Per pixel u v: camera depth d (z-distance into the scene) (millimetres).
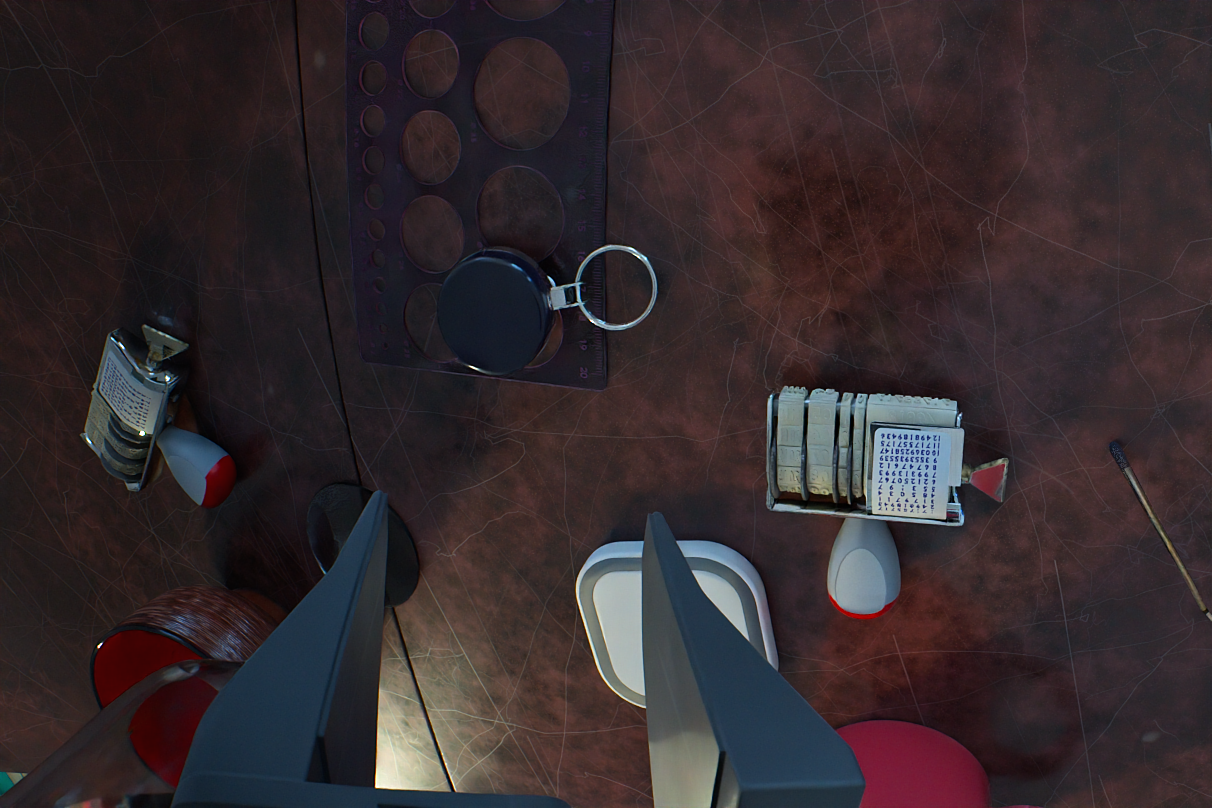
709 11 270
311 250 297
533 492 342
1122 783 404
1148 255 305
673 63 276
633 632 357
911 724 386
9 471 338
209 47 261
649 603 193
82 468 337
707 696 158
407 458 335
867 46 276
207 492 316
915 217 299
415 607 366
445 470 338
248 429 329
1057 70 279
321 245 297
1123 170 293
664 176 292
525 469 338
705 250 303
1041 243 303
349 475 339
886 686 380
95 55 260
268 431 330
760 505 344
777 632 369
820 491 321
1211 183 294
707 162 290
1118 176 294
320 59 267
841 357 320
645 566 200
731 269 306
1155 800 409
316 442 332
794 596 361
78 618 377
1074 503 344
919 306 312
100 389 298
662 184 293
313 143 280
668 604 179
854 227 300
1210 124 286
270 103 272
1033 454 335
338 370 319
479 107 279
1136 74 280
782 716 159
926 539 350
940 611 364
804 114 285
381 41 266
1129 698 383
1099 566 355
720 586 347
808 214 298
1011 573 357
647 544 199
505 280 287
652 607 191
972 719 387
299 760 112
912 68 279
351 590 146
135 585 367
